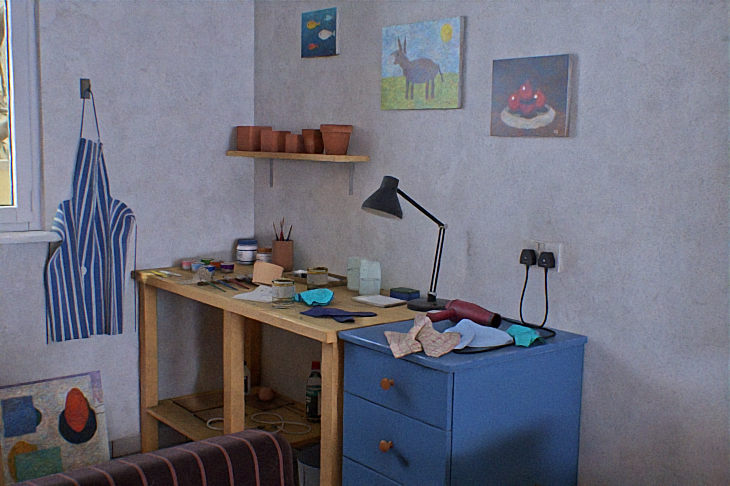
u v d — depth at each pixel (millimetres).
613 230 2429
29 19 3267
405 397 2317
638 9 2321
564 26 2515
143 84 3535
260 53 3806
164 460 1446
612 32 2389
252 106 3872
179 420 3453
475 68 2802
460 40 2825
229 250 3879
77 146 3391
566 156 2540
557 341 2439
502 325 2637
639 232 2364
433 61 2925
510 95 2668
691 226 2242
